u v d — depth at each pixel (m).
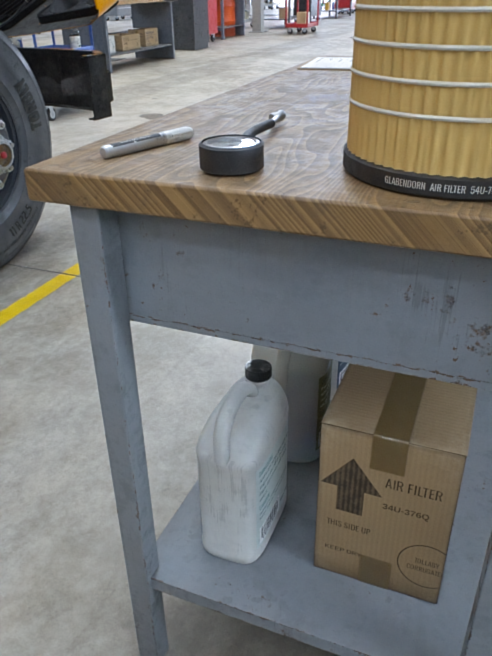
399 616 0.955
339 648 0.919
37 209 2.812
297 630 0.938
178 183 0.636
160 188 0.642
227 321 0.762
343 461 0.910
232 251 0.714
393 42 0.544
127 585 1.278
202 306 0.766
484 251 0.545
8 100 2.564
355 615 0.958
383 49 0.561
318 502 0.967
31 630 1.193
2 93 2.530
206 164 0.653
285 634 0.954
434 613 0.958
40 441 1.684
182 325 0.792
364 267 0.661
